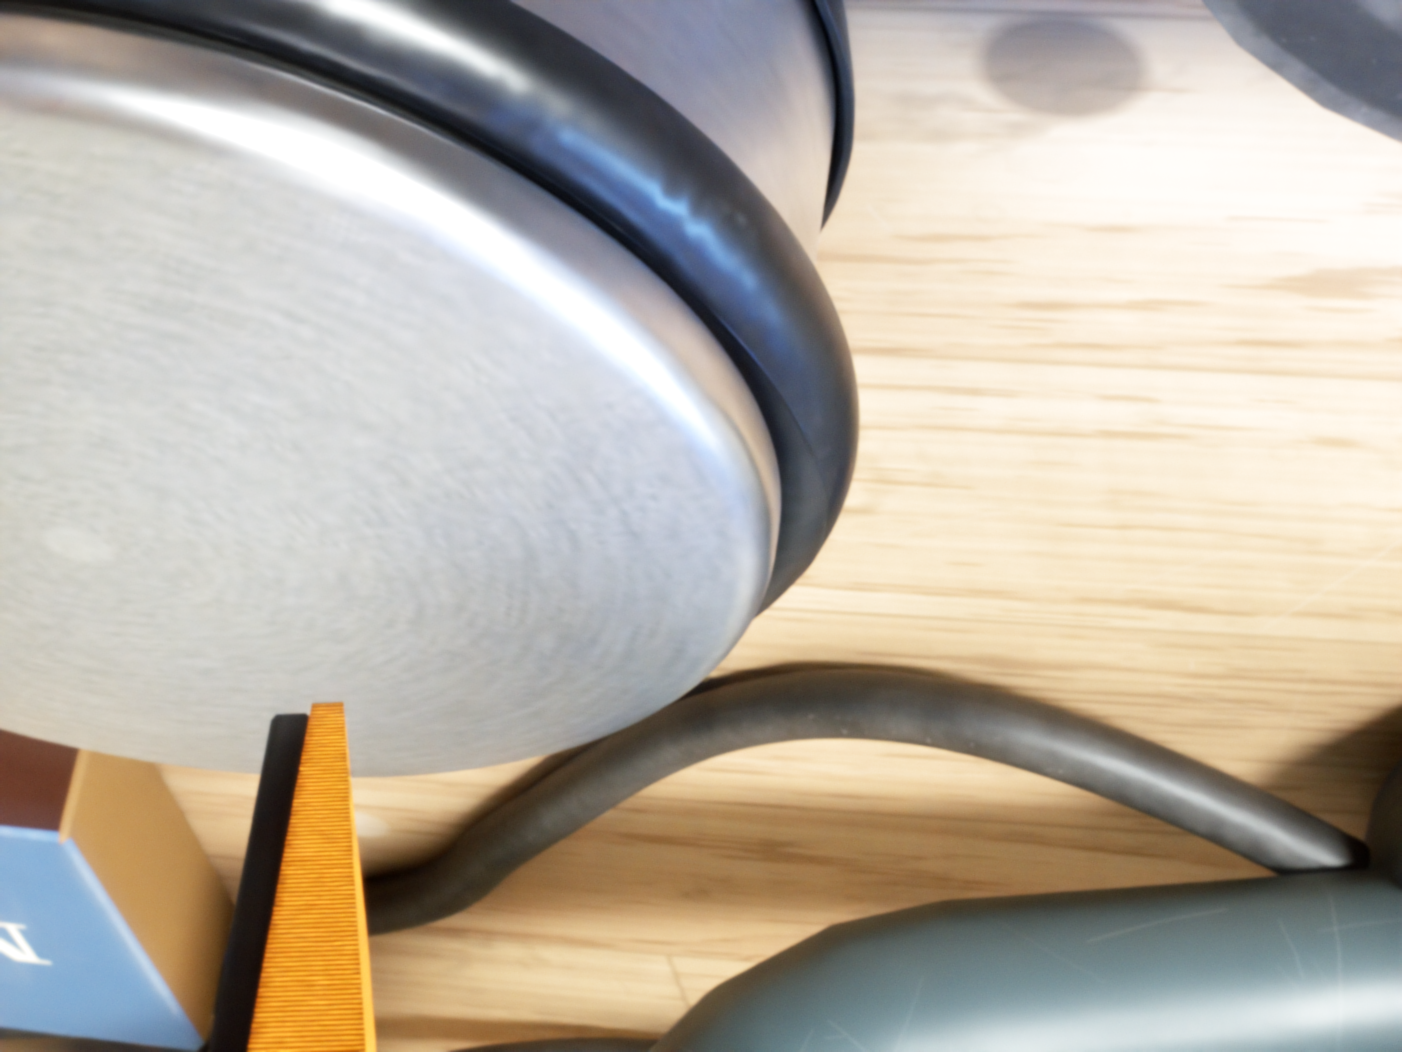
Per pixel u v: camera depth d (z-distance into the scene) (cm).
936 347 26.2
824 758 33.2
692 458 19.9
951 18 22.4
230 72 17.8
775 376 20.3
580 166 18.6
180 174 17.9
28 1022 38.2
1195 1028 29.1
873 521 28.8
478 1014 41.4
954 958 29.2
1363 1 16.2
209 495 20.5
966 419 27.1
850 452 21.4
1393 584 28.4
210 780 36.0
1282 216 23.9
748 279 19.5
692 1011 29.4
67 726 24.6
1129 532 28.3
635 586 21.3
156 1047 44.0
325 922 13.4
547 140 18.4
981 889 35.6
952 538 28.8
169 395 19.5
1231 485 27.4
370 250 18.3
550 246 18.5
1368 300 24.7
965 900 30.0
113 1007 37.2
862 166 24.1
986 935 29.4
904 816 34.2
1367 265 24.3
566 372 19.1
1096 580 29.1
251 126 17.7
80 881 33.7
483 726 23.5
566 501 20.3
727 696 31.4
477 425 19.6
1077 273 24.9
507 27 18.2
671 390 19.4
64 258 18.5
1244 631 29.6
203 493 20.5
